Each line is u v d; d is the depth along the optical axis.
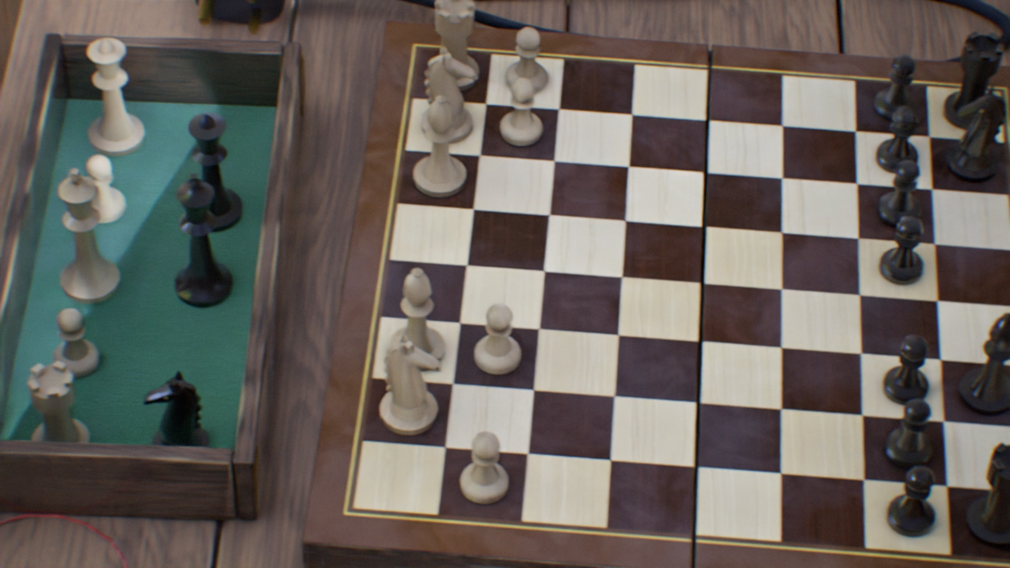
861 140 1.111
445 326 1.030
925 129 1.117
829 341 1.032
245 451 0.964
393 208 1.074
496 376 1.014
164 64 1.121
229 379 1.033
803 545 0.963
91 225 1.030
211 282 1.054
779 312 1.042
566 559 0.954
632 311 1.039
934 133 1.115
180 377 0.975
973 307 1.047
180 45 1.114
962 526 0.971
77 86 1.133
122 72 1.095
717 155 1.102
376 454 0.985
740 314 1.040
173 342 1.045
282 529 0.989
